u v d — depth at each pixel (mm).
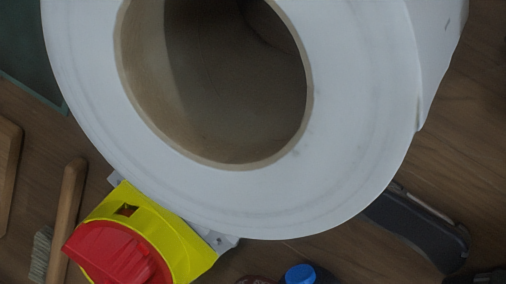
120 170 288
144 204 341
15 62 434
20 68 434
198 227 356
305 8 211
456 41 269
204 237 374
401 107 216
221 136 277
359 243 393
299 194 252
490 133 323
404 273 391
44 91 436
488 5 292
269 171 252
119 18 245
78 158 453
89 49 258
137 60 265
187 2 295
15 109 461
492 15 293
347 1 204
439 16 234
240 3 343
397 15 201
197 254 344
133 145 276
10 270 574
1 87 455
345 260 405
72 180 448
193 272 353
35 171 488
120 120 271
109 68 259
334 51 215
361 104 221
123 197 345
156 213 341
